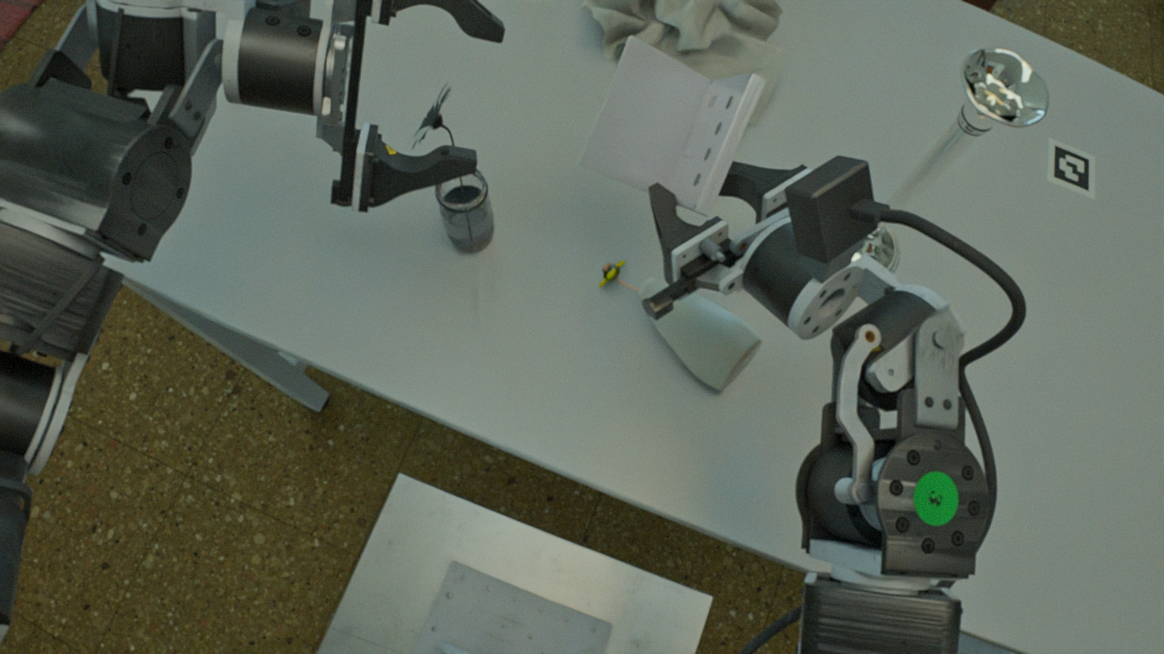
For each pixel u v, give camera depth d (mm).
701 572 1302
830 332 616
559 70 697
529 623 811
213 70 350
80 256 306
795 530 553
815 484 377
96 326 318
